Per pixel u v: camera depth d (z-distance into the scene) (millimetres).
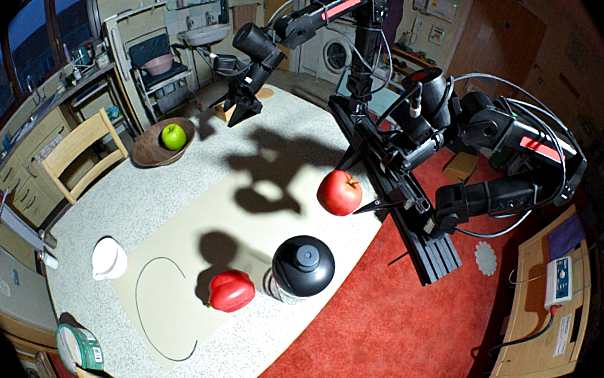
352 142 288
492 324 824
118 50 813
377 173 541
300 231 458
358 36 471
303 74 2666
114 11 838
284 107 761
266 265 402
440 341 821
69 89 706
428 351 791
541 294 454
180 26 1534
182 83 2047
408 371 725
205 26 1718
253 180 533
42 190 722
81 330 180
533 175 213
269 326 327
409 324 912
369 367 762
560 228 505
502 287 999
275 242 436
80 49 689
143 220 422
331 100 761
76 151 504
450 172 1622
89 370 120
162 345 259
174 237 411
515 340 408
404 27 1845
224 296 290
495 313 874
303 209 494
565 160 131
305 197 516
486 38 1234
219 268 385
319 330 896
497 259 1160
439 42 1659
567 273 302
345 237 458
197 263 384
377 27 432
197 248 404
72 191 519
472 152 2023
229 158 574
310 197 517
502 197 252
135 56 1295
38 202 697
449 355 749
